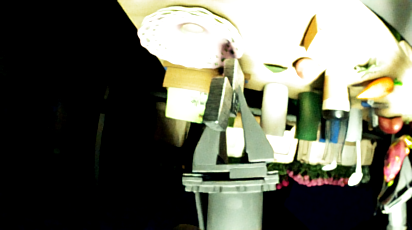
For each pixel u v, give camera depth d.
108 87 0.666
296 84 0.374
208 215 0.124
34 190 0.886
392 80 0.124
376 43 0.095
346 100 0.192
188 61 0.313
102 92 0.644
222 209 0.113
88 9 0.963
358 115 0.360
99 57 0.972
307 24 0.152
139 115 1.193
